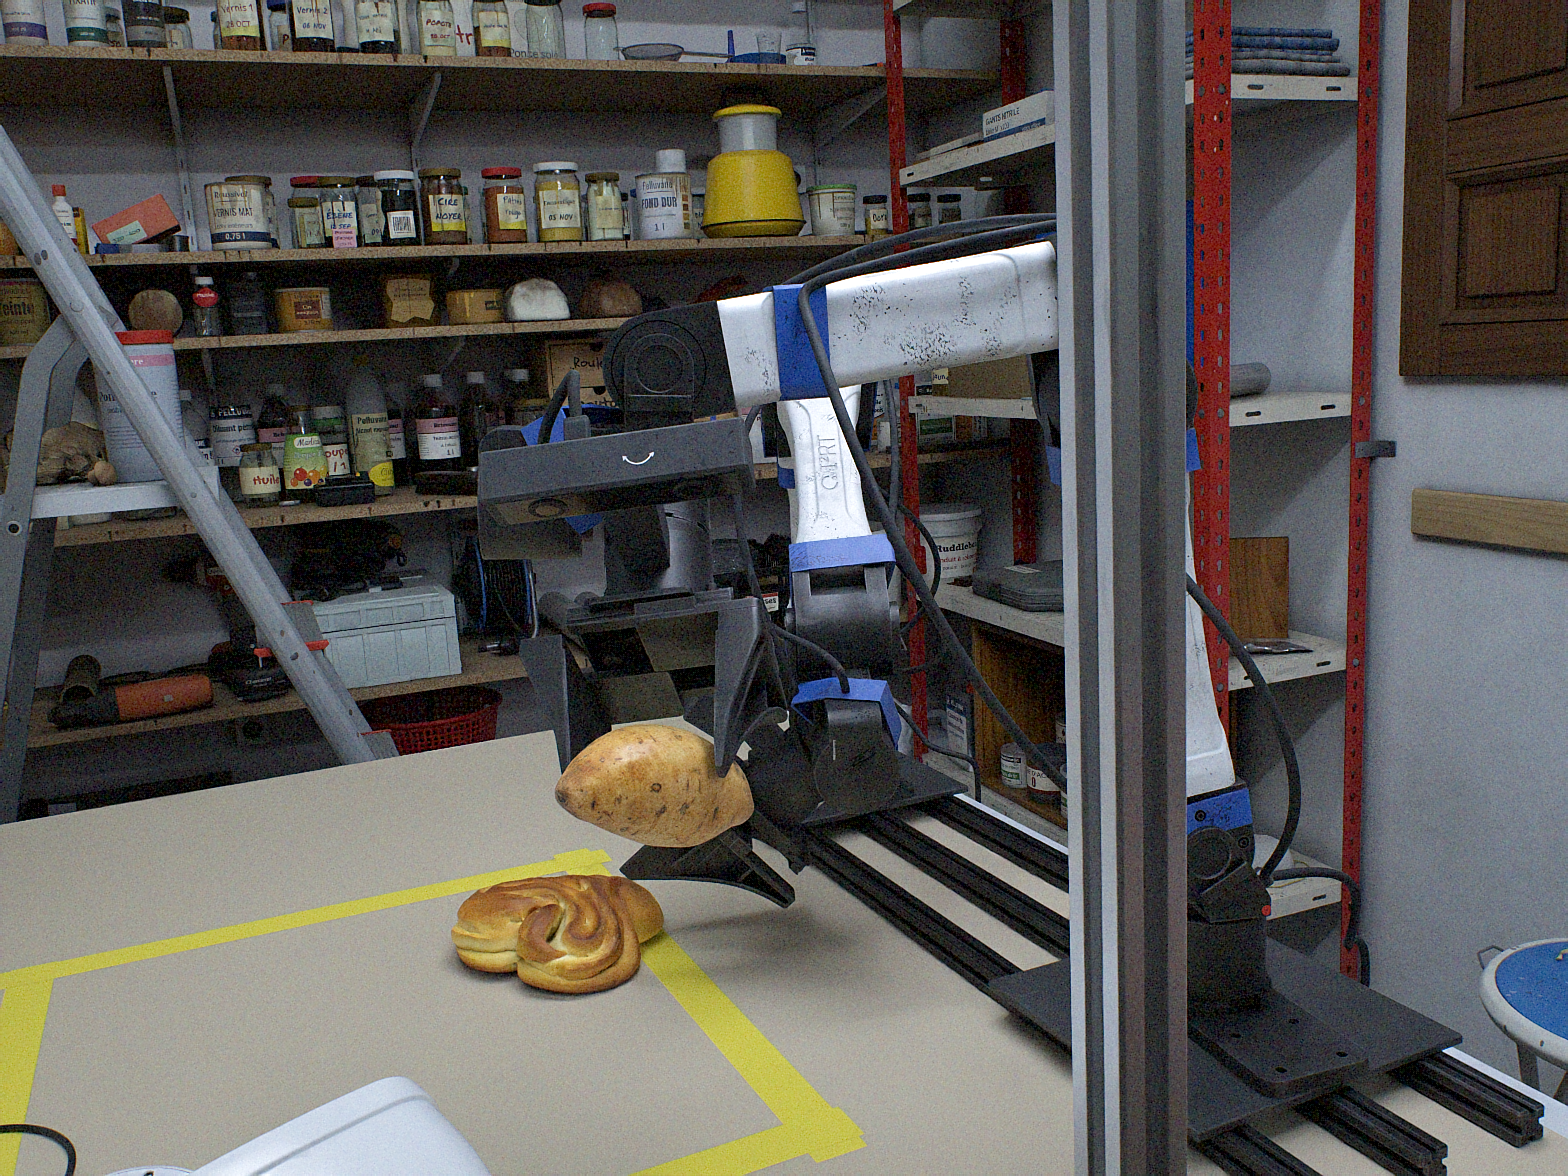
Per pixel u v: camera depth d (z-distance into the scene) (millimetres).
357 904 1117
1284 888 2207
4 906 1158
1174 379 285
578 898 998
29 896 1177
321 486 2526
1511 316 1830
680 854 948
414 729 2726
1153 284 282
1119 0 266
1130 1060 308
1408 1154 681
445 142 2883
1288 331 2254
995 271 699
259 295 2413
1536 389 1840
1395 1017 795
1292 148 2197
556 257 2686
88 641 2760
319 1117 496
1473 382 1932
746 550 911
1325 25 2102
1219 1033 770
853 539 956
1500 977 1537
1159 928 308
